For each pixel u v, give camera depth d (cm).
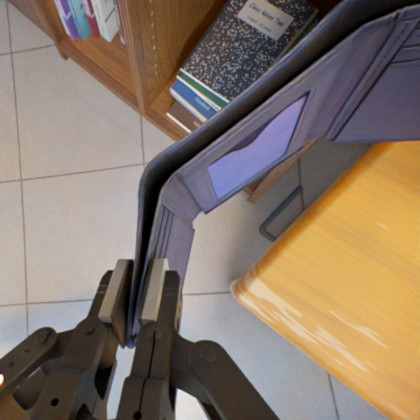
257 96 14.2
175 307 13.2
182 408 104.9
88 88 119.6
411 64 14.3
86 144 118.3
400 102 16.7
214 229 107.0
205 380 10.3
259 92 14.1
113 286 14.3
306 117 17.1
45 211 119.5
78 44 112.7
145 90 96.2
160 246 16.2
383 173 31.2
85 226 116.0
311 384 98.8
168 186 14.9
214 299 105.3
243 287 32.7
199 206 21.9
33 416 10.2
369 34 13.0
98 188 116.1
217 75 92.2
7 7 127.9
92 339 12.4
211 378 10.3
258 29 90.9
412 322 30.0
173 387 12.4
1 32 127.8
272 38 90.2
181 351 11.7
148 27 79.1
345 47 13.1
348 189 31.6
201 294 106.2
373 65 14.7
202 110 97.4
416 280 30.2
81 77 120.5
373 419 95.8
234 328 103.6
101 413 12.4
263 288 32.2
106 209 114.9
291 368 99.9
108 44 110.6
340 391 97.5
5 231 122.0
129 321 14.6
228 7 92.4
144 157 113.6
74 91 120.6
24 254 119.8
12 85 125.7
